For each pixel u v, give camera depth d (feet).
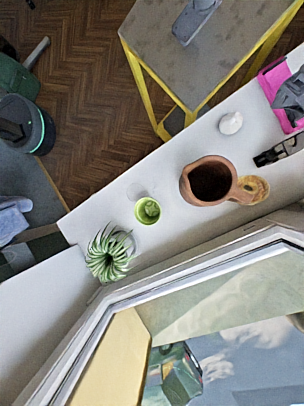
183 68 1.313
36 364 1.038
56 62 4.346
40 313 1.206
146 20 1.322
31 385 0.835
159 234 1.610
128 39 1.384
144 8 1.310
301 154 1.186
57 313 1.314
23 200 1.639
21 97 3.884
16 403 0.769
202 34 1.237
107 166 4.504
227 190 0.897
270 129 1.209
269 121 1.201
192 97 1.334
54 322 1.260
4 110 4.090
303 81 0.863
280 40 3.052
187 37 1.240
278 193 1.270
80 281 1.683
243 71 3.290
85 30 3.986
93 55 4.046
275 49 3.094
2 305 1.037
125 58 3.855
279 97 1.046
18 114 3.996
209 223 1.458
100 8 3.801
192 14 1.205
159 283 1.270
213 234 1.466
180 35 1.250
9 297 1.089
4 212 1.387
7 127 3.659
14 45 4.595
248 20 1.150
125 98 4.028
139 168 1.540
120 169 4.415
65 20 4.074
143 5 1.308
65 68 4.309
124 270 1.248
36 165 5.172
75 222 1.868
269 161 1.221
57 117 4.647
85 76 4.202
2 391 0.860
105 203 1.713
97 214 1.766
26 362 1.001
